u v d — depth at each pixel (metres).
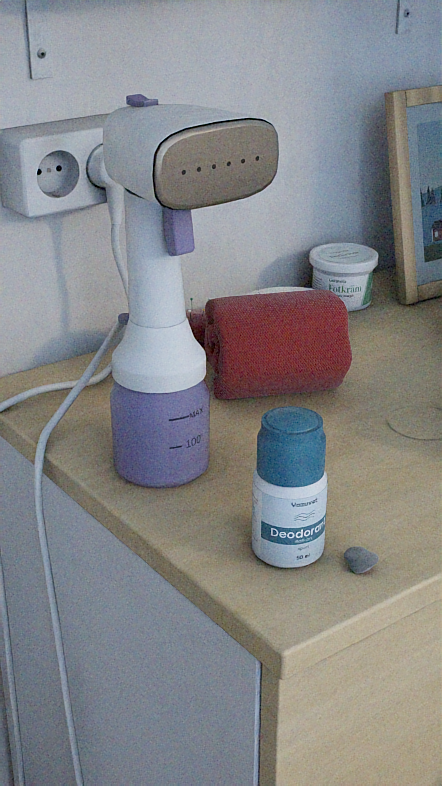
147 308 0.757
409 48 1.147
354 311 1.111
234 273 1.116
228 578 0.705
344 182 1.162
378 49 1.122
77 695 0.943
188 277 1.082
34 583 0.955
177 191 0.655
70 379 0.967
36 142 0.878
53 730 1.019
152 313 0.757
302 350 0.897
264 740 0.697
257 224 1.111
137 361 0.766
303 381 0.916
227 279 1.114
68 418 0.901
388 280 1.190
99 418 0.901
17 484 0.925
